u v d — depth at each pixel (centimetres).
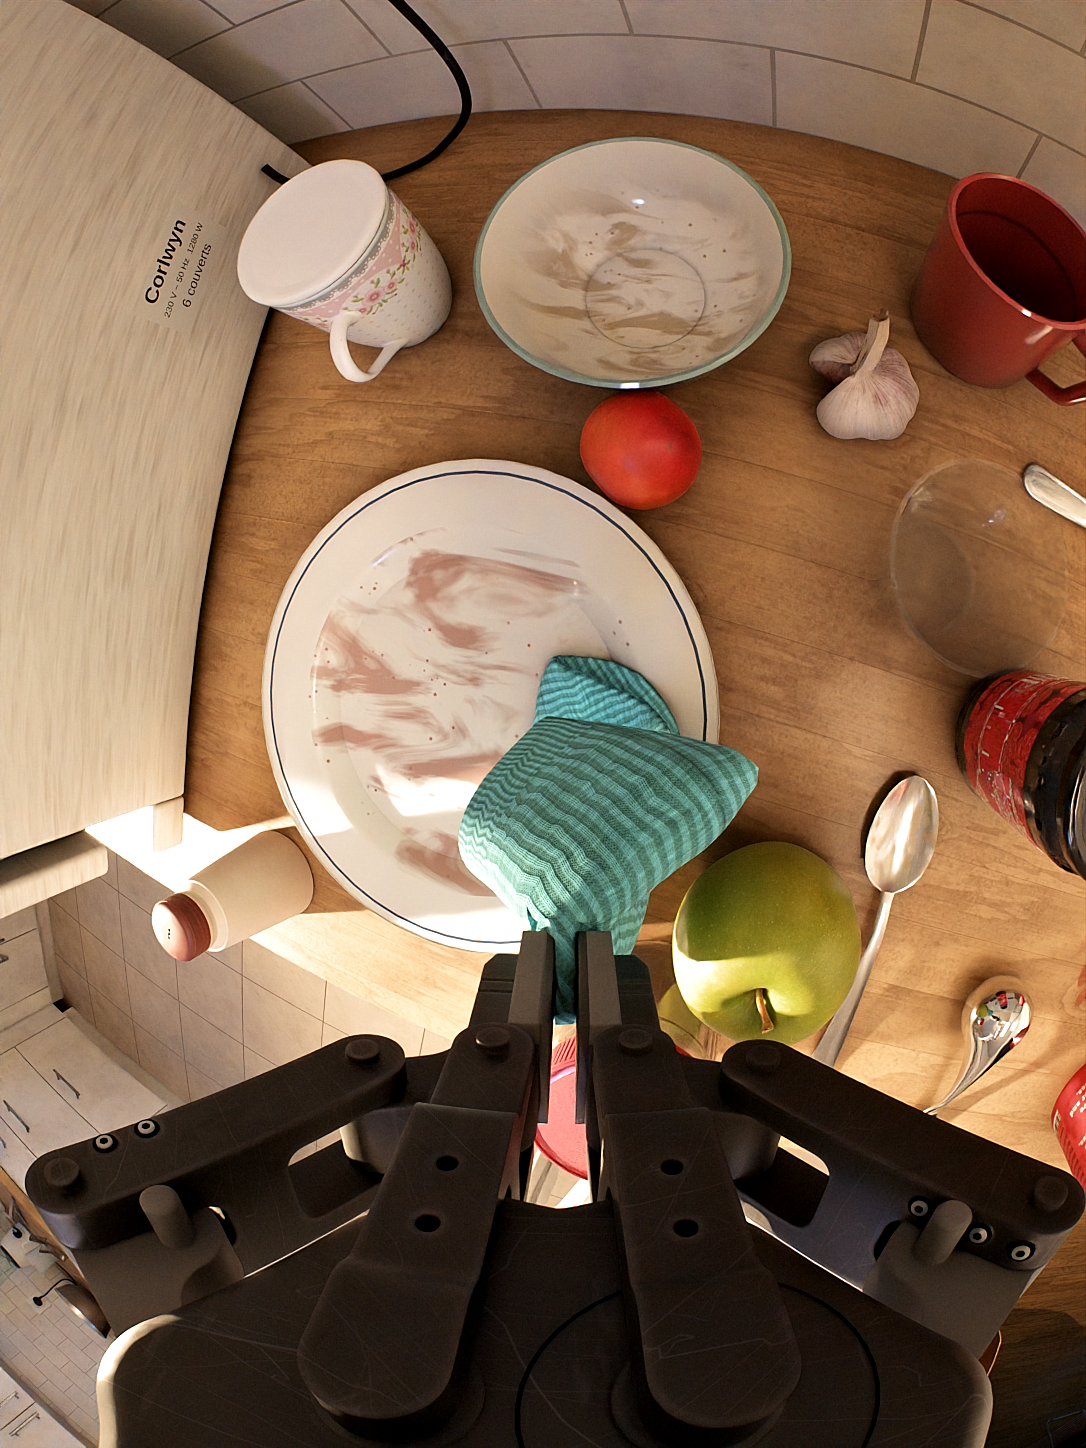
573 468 32.0
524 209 25.8
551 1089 24.9
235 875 35.9
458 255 31.7
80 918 199.4
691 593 31.2
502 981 11.5
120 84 15.2
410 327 29.8
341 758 37.1
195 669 42.0
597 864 13.3
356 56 22.9
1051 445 23.4
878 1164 5.5
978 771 23.8
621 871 13.1
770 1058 7.7
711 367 23.6
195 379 31.6
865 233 24.5
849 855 30.5
